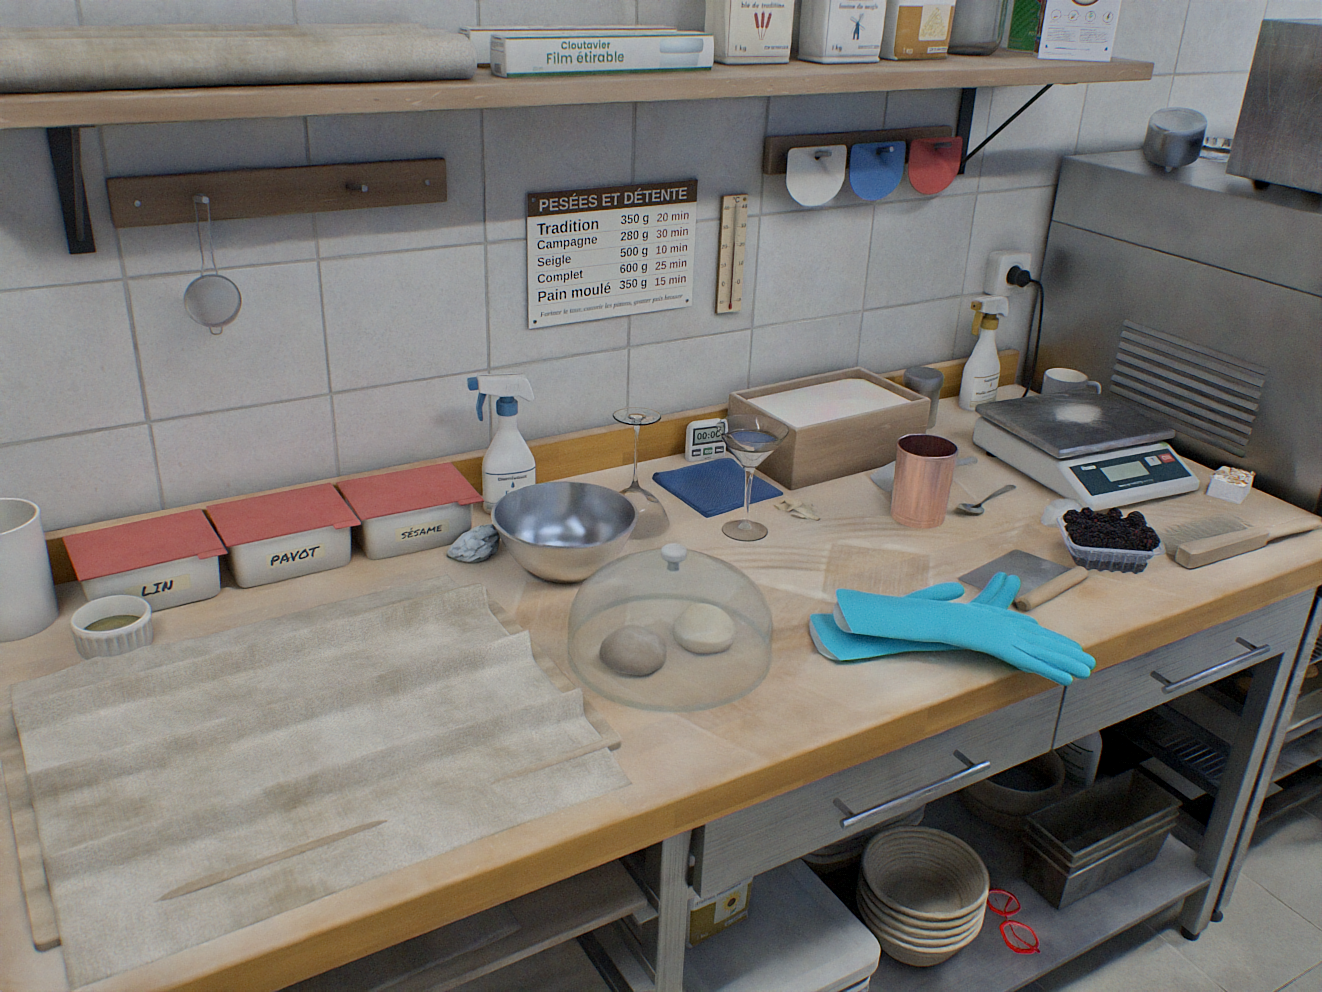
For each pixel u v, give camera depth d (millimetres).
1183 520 1913
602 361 1951
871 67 1729
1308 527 1865
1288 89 1984
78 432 1571
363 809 1209
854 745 1388
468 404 1854
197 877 1118
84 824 1175
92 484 1606
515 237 1782
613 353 1955
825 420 1993
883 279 2199
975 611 1506
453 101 1386
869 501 1932
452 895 1150
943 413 2297
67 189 1442
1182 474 1983
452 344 1799
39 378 1518
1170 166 2167
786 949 1796
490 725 1300
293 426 1720
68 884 1097
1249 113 2051
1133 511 1783
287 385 1691
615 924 1530
